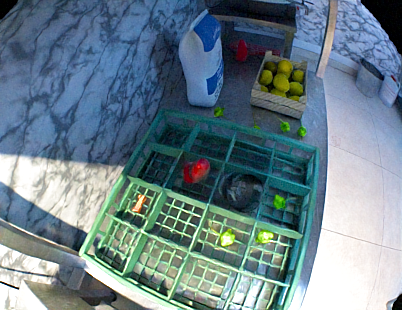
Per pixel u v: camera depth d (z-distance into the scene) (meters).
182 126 0.666
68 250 0.461
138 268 0.493
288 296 0.332
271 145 0.619
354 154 0.769
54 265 0.478
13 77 0.246
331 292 0.521
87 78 0.438
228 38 1.170
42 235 0.425
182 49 0.541
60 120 0.407
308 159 0.545
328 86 1.013
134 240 0.526
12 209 0.325
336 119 0.880
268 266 0.451
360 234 0.594
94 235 0.465
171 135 0.692
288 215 0.506
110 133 0.596
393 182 0.649
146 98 0.716
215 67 0.611
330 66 1.125
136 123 0.709
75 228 0.549
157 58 0.687
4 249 0.301
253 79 0.792
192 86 0.655
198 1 0.698
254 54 1.000
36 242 0.333
